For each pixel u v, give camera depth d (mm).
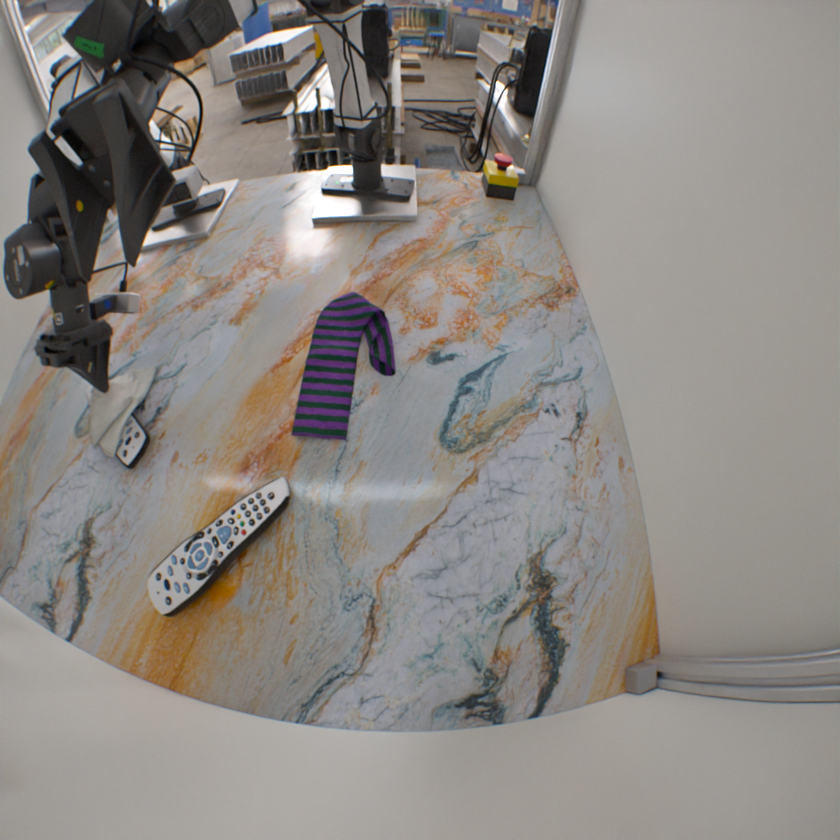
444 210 628
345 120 481
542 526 367
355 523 366
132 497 361
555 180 590
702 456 272
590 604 325
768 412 186
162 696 240
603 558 348
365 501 377
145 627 293
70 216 161
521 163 1676
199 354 462
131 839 56
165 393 432
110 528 340
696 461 281
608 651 300
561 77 476
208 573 307
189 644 293
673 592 292
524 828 107
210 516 360
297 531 359
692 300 280
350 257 555
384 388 441
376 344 464
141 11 126
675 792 89
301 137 1896
